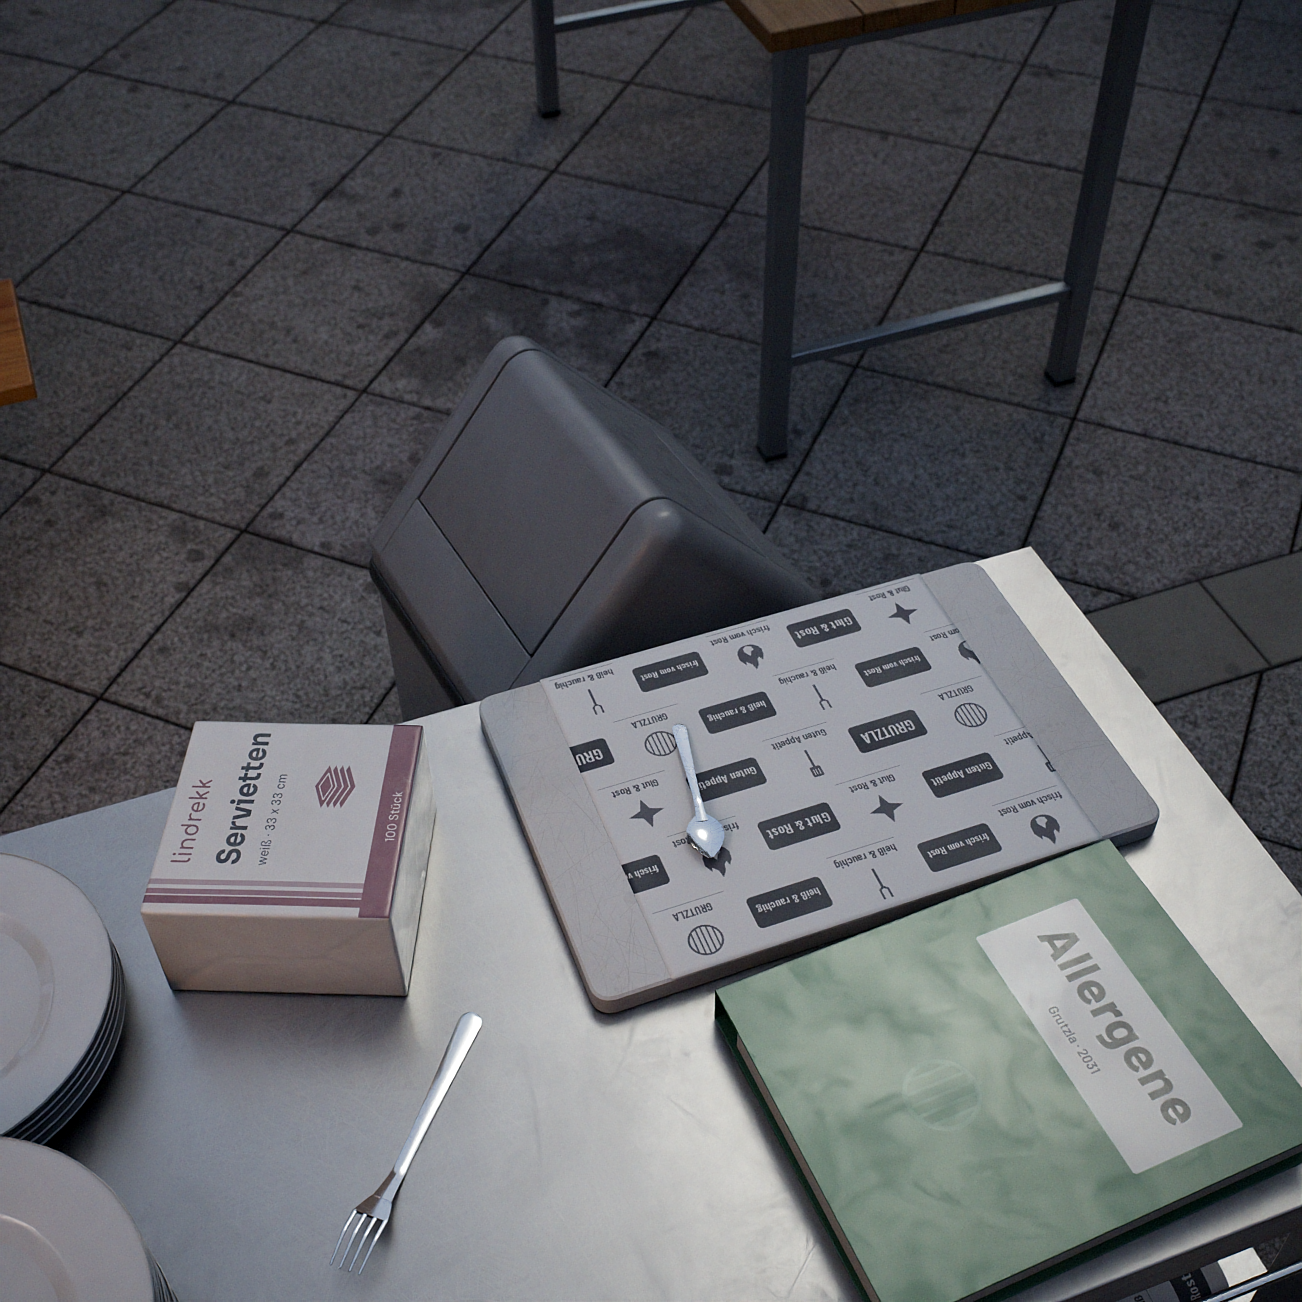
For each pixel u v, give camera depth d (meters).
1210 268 3.252
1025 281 3.235
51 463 2.929
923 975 1.148
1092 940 1.165
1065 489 2.823
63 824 1.298
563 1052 1.153
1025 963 1.153
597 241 3.361
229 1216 1.077
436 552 1.723
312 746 1.221
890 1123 1.074
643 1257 1.053
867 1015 1.128
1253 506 2.784
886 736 1.314
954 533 2.754
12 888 1.195
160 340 3.164
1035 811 1.261
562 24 3.567
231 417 3.002
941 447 2.903
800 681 1.356
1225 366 3.042
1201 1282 1.324
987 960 1.155
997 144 3.580
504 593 1.642
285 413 3.007
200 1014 1.180
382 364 3.100
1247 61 3.803
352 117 3.716
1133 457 2.876
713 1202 1.077
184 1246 1.064
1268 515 2.769
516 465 1.663
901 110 3.686
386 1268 1.052
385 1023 1.172
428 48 3.926
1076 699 1.337
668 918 1.202
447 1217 1.074
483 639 1.650
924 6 2.311
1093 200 2.738
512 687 1.610
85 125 3.716
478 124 3.683
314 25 4.018
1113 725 1.344
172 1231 1.071
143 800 1.312
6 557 2.762
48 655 2.607
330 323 3.189
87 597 2.693
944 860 1.232
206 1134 1.117
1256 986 1.177
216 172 3.570
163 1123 1.123
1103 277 3.241
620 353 3.106
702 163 3.553
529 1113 1.122
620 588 1.546
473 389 1.730
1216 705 2.487
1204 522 2.760
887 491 2.828
